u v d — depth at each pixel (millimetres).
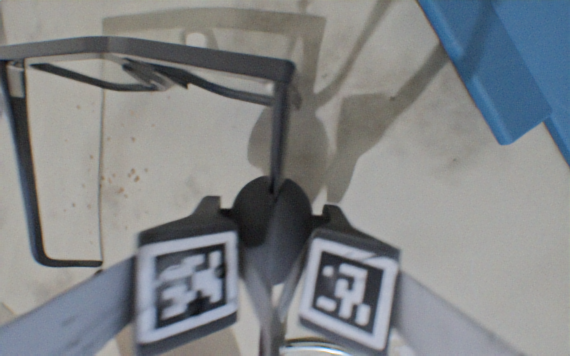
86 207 157
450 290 93
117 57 79
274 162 63
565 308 82
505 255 86
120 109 136
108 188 148
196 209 55
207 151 121
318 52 98
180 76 91
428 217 92
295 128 105
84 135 149
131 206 143
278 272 63
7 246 194
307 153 105
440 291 94
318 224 74
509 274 86
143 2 122
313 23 97
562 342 84
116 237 151
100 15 132
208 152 121
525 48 74
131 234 146
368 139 96
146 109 130
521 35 73
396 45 89
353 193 100
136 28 126
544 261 83
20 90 99
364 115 95
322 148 102
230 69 61
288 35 101
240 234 63
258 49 106
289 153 107
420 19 85
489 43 70
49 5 144
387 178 95
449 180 89
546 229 81
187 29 116
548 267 82
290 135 106
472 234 88
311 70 100
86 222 158
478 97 67
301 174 107
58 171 161
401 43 88
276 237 60
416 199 93
